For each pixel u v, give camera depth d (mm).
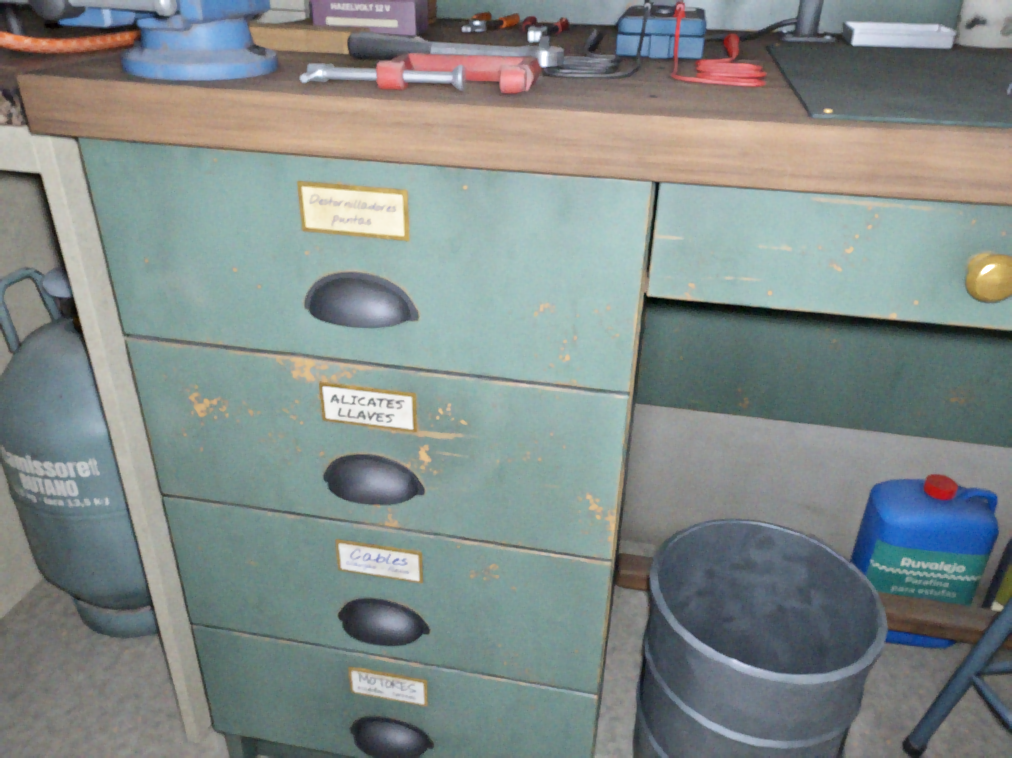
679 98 617
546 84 662
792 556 1084
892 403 1267
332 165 642
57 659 1261
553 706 888
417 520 800
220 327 737
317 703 966
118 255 722
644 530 1515
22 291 1294
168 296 732
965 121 541
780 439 1369
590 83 672
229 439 798
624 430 705
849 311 616
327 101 593
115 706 1188
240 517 846
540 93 624
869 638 964
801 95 621
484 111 574
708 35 962
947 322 606
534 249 642
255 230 683
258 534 852
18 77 633
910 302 604
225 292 718
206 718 1148
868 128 533
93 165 684
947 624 1190
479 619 848
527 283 657
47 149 742
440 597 844
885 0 1027
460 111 577
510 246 645
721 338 1271
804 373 1272
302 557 856
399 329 701
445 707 924
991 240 573
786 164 551
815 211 586
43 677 1231
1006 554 1280
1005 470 1316
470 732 936
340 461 781
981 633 1184
